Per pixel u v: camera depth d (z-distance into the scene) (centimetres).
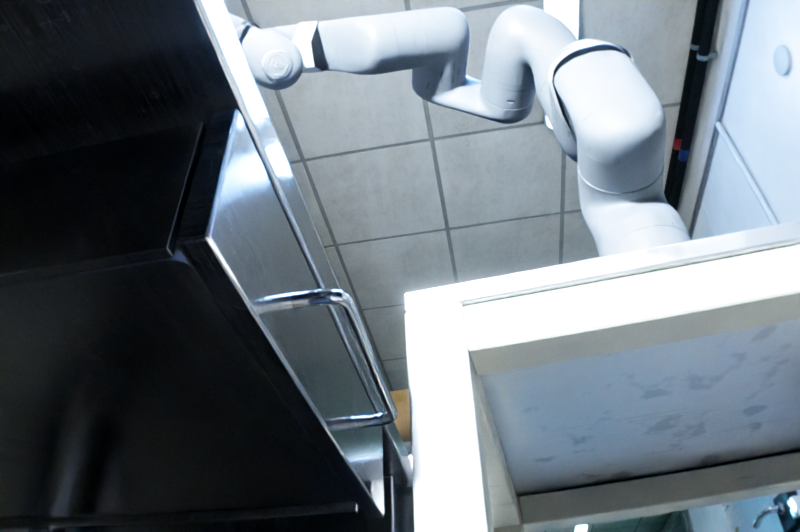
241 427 51.0
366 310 379.1
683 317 36.5
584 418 54.9
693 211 268.1
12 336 39.9
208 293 36.8
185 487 61.8
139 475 59.2
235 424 50.5
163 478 59.9
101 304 37.4
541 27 83.2
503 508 62.6
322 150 281.7
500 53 86.1
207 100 38.1
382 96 260.1
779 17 171.6
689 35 238.9
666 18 233.1
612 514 66.3
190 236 31.4
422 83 94.9
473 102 94.3
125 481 60.5
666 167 294.5
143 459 56.1
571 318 37.9
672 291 37.2
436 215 316.7
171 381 44.9
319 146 279.9
